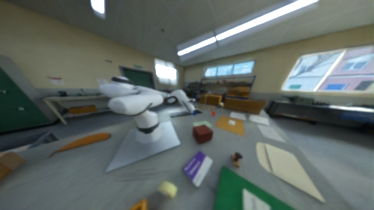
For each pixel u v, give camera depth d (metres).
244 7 1.151
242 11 1.211
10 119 1.212
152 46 2.333
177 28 1.595
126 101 0.262
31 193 0.213
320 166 0.848
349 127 1.781
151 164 0.301
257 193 0.213
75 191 0.219
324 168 0.827
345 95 1.708
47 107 1.555
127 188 0.229
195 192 0.224
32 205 0.192
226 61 3.017
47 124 1.488
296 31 1.589
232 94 2.708
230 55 2.809
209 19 1.367
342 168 0.833
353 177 0.748
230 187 0.224
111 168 0.275
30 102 1.294
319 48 1.741
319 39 1.711
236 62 2.844
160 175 0.264
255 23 1.369
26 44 1.337
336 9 1.144
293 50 1.968
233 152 0.369
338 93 1.752
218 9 1.190
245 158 0.338
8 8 1.181
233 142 0.438
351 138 1.377
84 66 1.861
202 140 0.412
